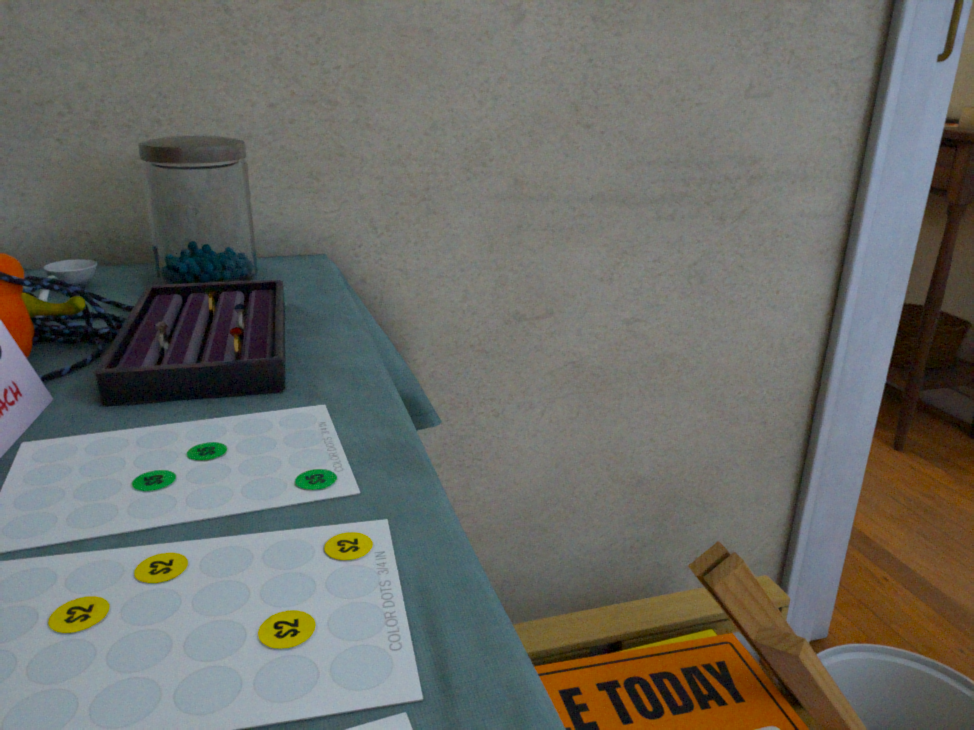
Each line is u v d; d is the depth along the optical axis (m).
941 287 1.819
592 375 0.934
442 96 0.764
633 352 0.939
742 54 0.839
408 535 0.311
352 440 0.389
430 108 0.765
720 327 0.963
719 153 0.875
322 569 0.288
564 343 0.907
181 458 0.366
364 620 0.262
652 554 1.070
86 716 0.222
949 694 0.932
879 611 1.397
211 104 0.707
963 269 2.101
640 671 0.833
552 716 0.231
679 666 0.841
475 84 0.769
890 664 0.966
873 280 0.990
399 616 0.264
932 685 0.946
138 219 0.724
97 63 0.669
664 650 0.864
